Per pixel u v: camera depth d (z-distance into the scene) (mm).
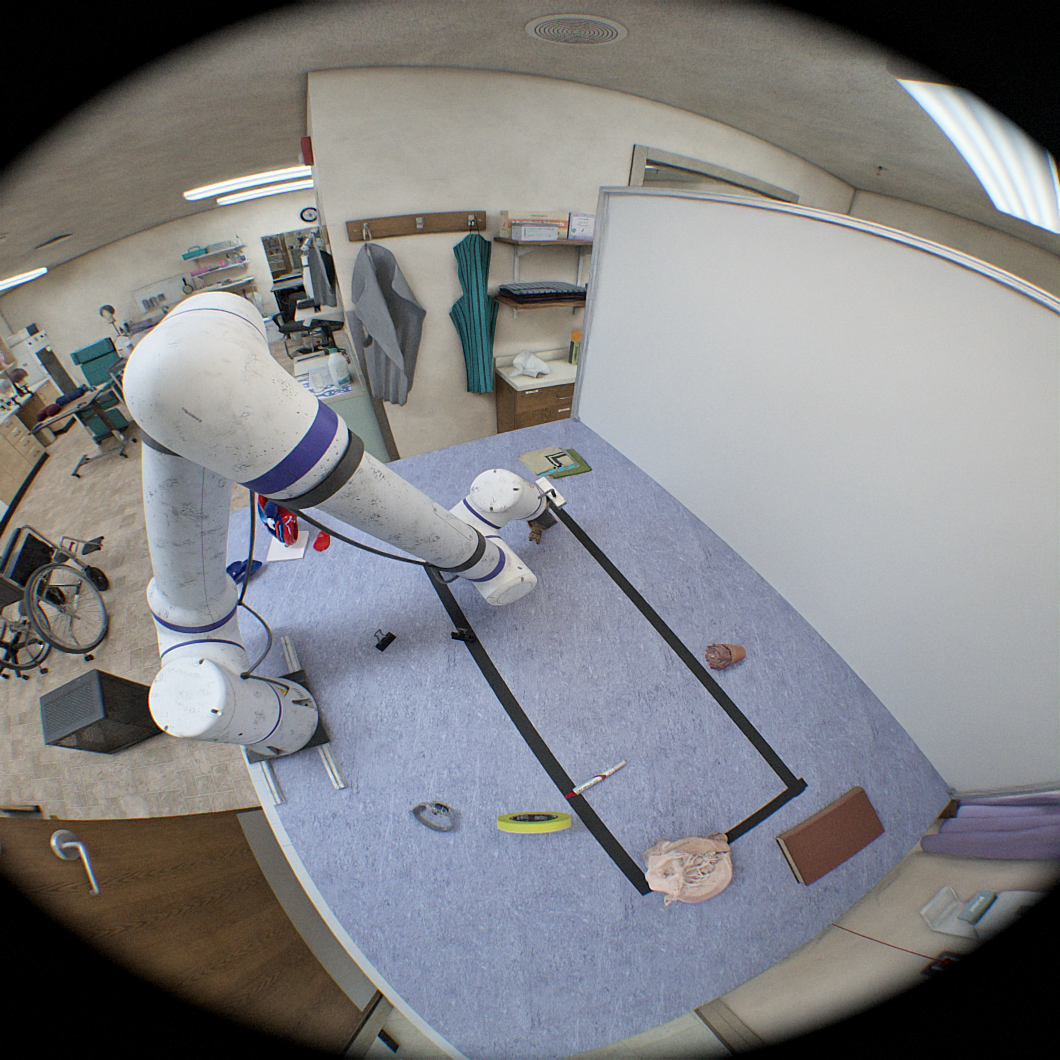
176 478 326
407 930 360
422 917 387
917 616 572
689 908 400
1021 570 361
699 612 885
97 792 832
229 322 212
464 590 913
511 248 1250
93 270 2254
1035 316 214
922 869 377
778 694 730
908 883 360
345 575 924
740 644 823
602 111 763
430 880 450
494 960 322
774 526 860
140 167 634
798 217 424
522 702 729
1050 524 303
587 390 1296
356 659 773
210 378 189
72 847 227
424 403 1767
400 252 1107
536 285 1340
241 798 1031
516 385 1617
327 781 575
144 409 176
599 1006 227
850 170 955
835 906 338
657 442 1114
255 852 732
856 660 742
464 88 584
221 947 284
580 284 1509
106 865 269
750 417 786
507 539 1026
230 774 1097
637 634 844
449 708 712
